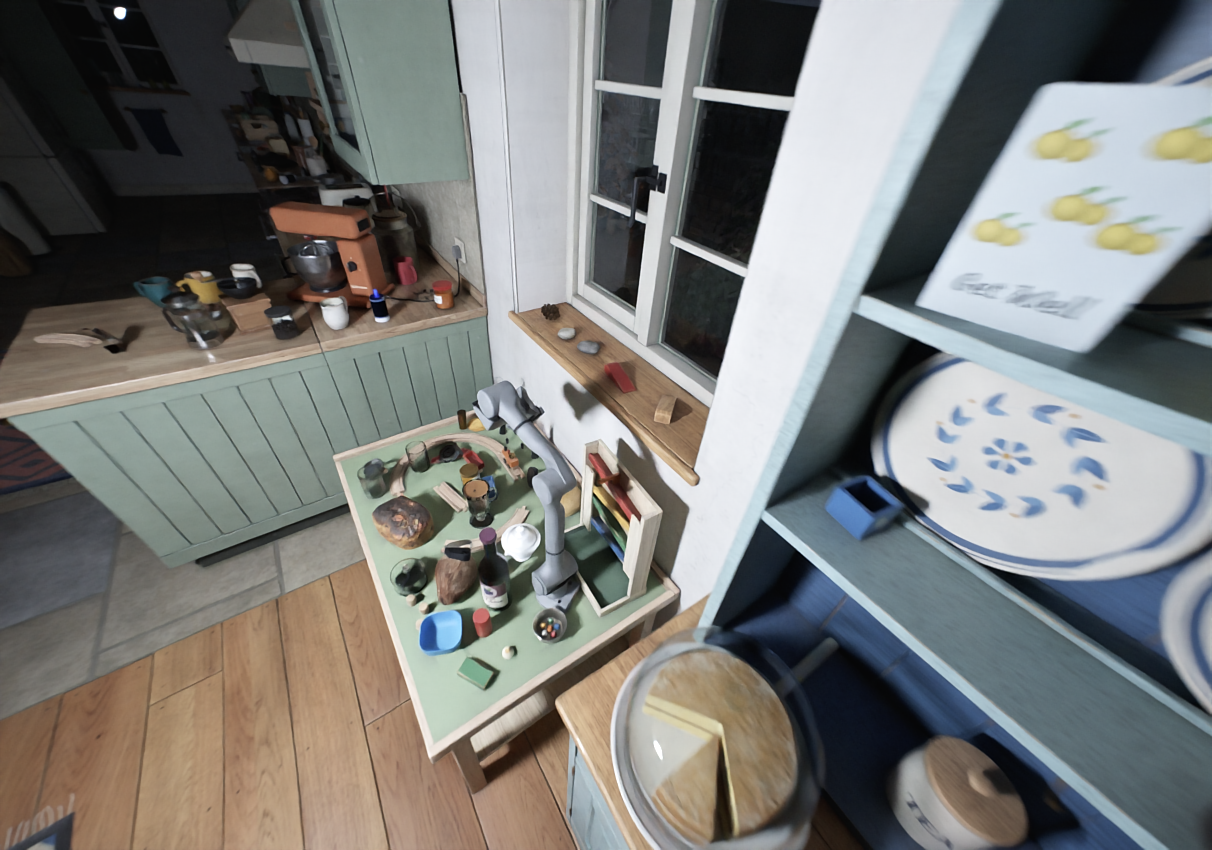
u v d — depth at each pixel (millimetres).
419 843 1244
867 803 657
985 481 517
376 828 1263
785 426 506
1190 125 263
